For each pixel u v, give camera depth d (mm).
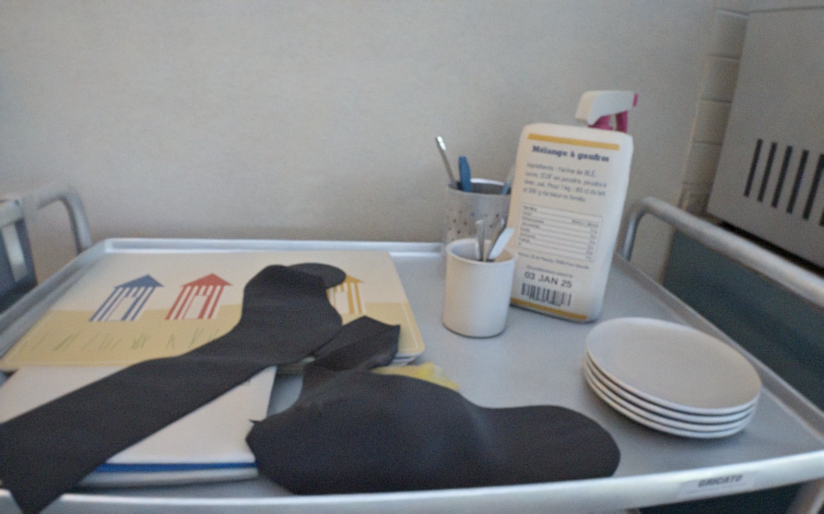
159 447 315
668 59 789
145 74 699
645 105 815
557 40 757
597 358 440
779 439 396
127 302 524
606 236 535
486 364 487
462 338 532
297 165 781
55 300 547
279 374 450
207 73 711
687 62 794
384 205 824
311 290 565
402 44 732
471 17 729
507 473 350
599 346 466
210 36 692
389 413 344
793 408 429
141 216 778
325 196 806
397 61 741
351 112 761
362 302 563
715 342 478
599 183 519
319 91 743
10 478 275
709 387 414
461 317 529
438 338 529
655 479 329
